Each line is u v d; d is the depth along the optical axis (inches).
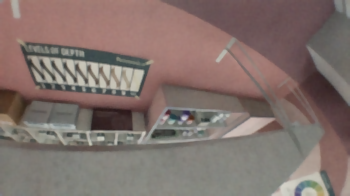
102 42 18.99
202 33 21.74
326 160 34.70
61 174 3.50
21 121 21.03
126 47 20.87
